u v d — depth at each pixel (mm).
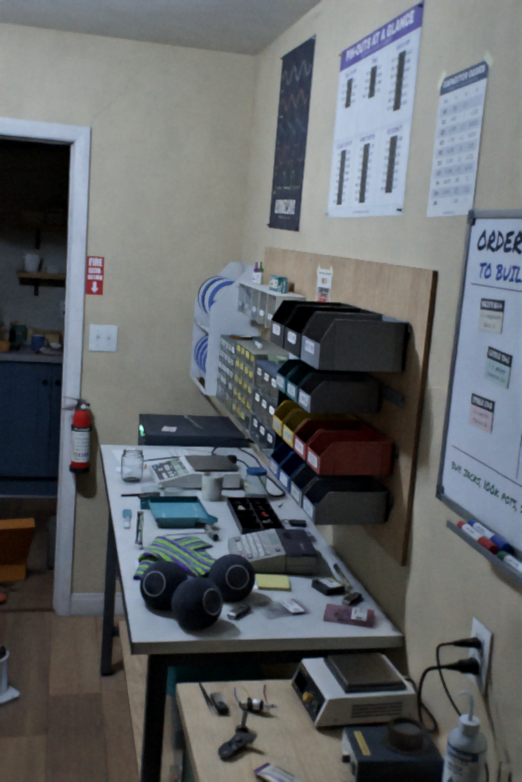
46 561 4492
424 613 1858
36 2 3128
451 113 1821
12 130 3586
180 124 3726
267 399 2602
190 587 1888
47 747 3009
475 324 1657
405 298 1991
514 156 1561
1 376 5394
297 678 1784
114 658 3644
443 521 1784
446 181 1830
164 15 3156
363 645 1933
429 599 1836
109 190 3714
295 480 2212
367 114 2327
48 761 2933
